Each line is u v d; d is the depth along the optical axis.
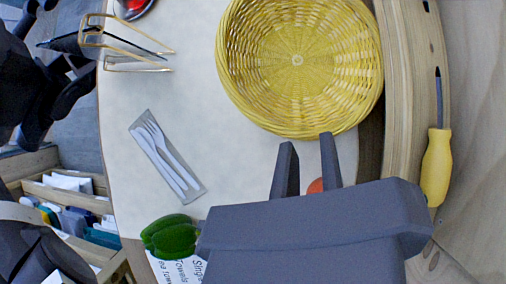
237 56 0.295
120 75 0.350
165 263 0.393
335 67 0.313
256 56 0.322
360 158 0.330
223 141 0.348
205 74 0.336
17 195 0.910
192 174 0.361
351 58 0.289
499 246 0.062
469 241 0.106
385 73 0.176
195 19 0.325
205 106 0.343
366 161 0.329
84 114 1.347
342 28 0.280
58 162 1.430
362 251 0.056
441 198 0.138
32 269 0.093
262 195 0.354
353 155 0.330
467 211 0.121
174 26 0.329
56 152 1.413
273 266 0.068
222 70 0.253
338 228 0.065
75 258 0.149
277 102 0.317
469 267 0.092
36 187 0.908
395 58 0.154
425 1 0.127
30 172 1.085
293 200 0.085
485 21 0.078
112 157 0.374
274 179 0.118
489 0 0.061
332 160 0.108
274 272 0.066
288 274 0.063
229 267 0.075
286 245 0.071
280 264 0.067
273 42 0.318
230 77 0.256
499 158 0.085
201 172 0.359
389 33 0.155
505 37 0.058
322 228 0.069
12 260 0.088
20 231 0.117
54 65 0.463
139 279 0.420
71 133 1.386
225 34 0.249
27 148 0.423
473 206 0.113
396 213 0.057
